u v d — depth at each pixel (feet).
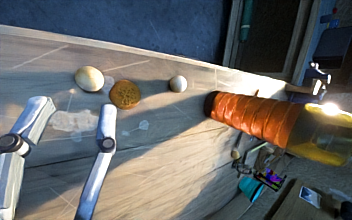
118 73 0.497
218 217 1.587
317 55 2.553
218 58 4.764
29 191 0.435
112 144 0.286
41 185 0.454
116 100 0.504
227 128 1.105
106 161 0.268
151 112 0.633
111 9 2.562
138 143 0.646
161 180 0.832
